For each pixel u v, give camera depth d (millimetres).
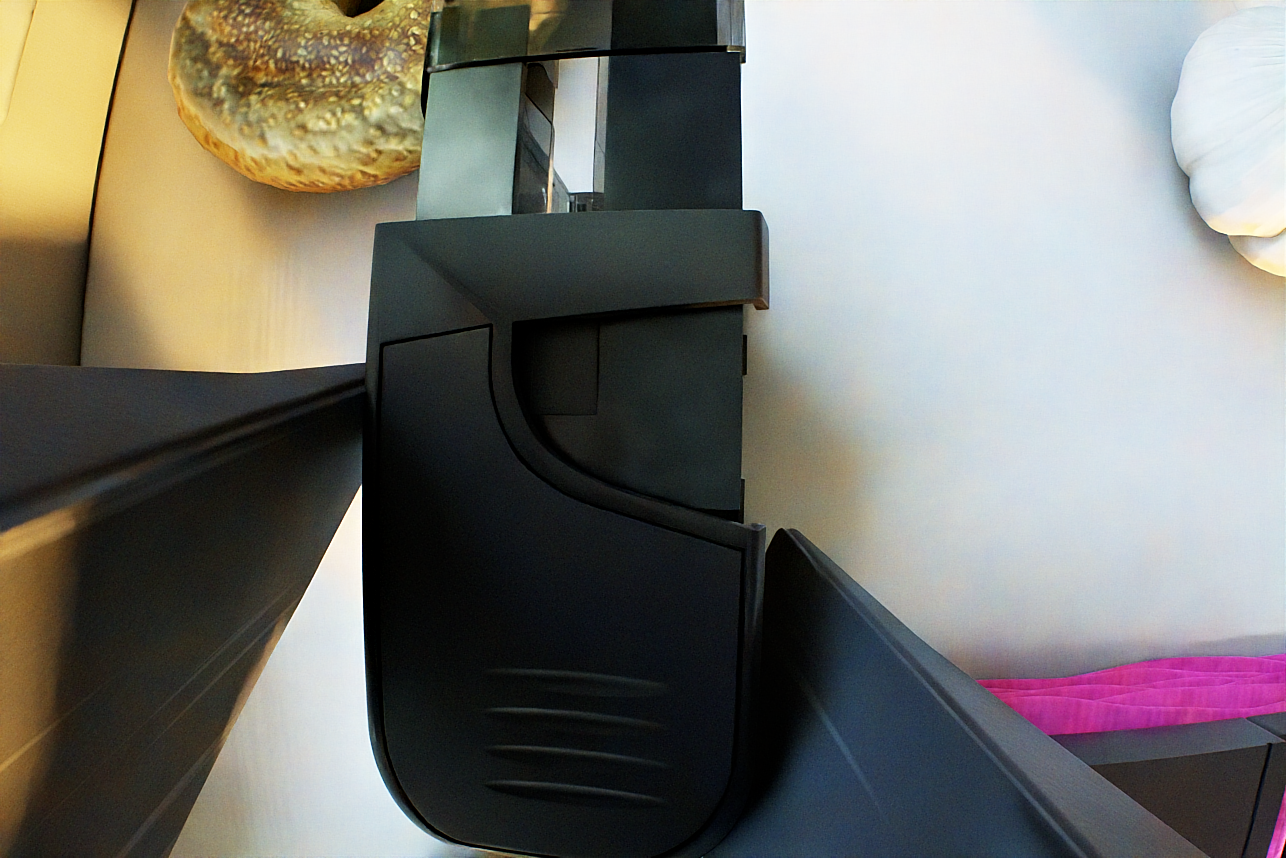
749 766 57
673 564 57
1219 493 122
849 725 55
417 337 61
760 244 58
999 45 132
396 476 61
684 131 62
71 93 150
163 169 158
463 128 65
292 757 146
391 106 121
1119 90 128
